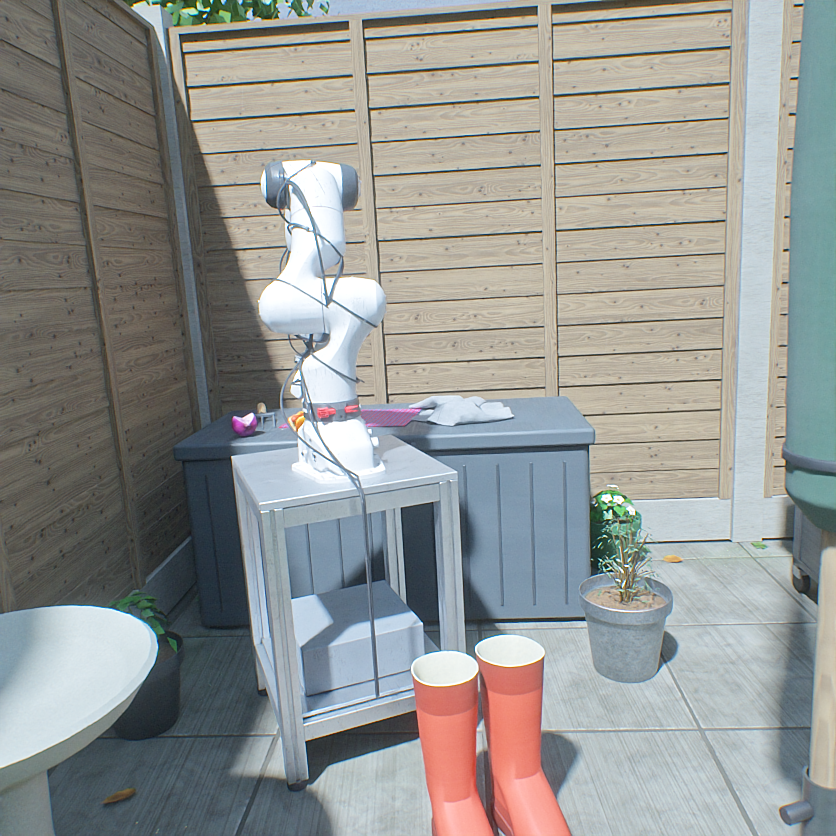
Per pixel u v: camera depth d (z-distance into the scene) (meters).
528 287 2.455
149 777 1.492
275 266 2.490
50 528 1.659
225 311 2.529
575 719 1.603
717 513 2.559
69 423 1.756
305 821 1.346
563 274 2.440
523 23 2.290
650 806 1.336
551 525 1.979
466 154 2.381
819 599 0.874
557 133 2.353
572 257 2.424
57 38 1.768
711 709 1.613
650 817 1.310
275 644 1.356
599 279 2.437
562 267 2.436
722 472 2.527
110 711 0.809
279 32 2.338
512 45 2.309
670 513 2.568
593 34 2.290
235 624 2.091
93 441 1.864
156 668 1.574
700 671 1.763
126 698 0.832
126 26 2.149
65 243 1.767
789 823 0.905
